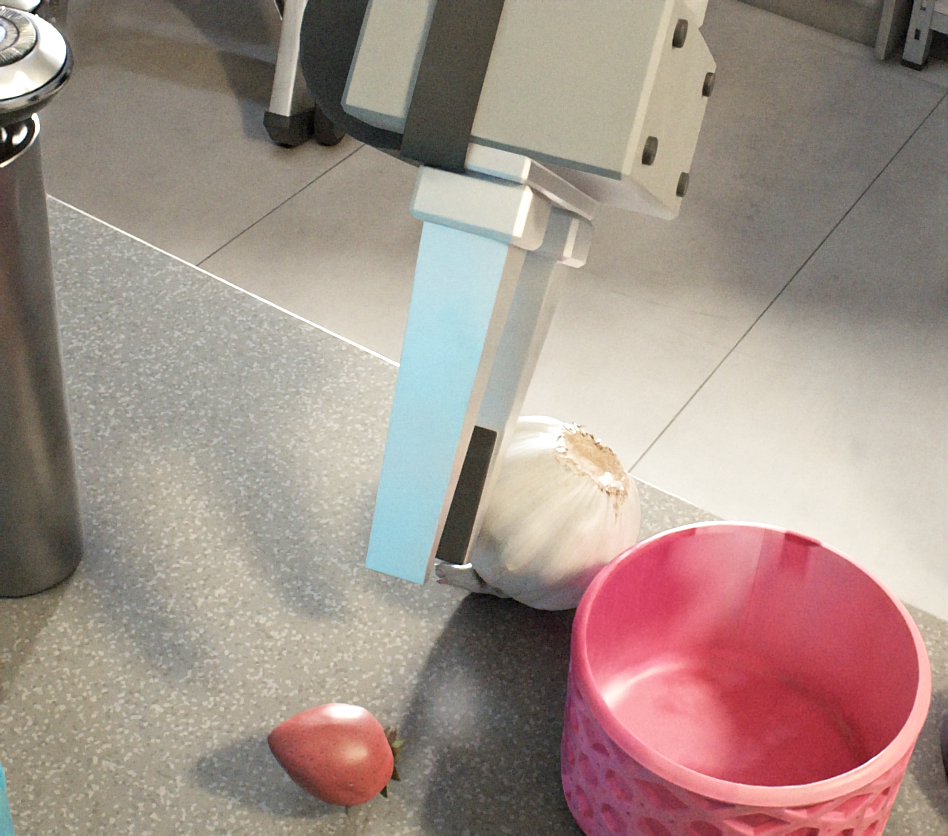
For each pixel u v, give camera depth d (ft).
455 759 1.244
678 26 1.107
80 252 1.715
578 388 6.117
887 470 5.894
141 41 7.899
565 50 1.084
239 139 7.275
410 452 1.133
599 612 1.210
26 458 1.251
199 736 1.238
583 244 1.311
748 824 1.074
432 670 1.313
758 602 1.296
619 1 1.082
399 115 1.098
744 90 8.010
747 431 6.003
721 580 1.285
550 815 1.210
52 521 1.304
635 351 6.321
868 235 7.094
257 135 7.314
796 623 1.293
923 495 5.802
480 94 1.087
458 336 1.119
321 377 1.590
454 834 1.189
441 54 1.094
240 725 1.250
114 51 7.801
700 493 5.719
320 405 1.558
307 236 6.735
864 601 1.232
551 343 6.316
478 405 1.151
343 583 1.379
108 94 7.485
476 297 1.114
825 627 1.277
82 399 1.533
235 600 1.352
